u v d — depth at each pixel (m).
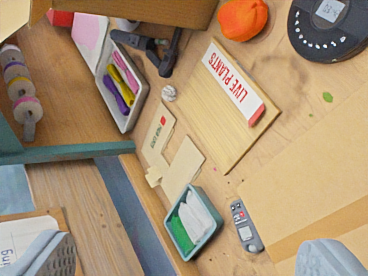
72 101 1.110
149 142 0.948
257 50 0.567
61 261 0.101
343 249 0.086
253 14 0.501
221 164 0.683
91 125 1.053
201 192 0.751
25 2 0.564
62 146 0.942
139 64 0.949
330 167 0.379
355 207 0.356
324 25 0.428
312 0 0.437
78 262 0.788
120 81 1.036
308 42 0.453
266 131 0.578
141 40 0.841
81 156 0.972
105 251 0.842
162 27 0.817
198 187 0.760
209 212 0.702
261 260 0.631
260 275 0.638
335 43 0.419
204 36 0.684
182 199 0.803
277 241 0.466
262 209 0.485
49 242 0.101
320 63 0.467
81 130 1.022
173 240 0.848
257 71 0.575
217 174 0.715
